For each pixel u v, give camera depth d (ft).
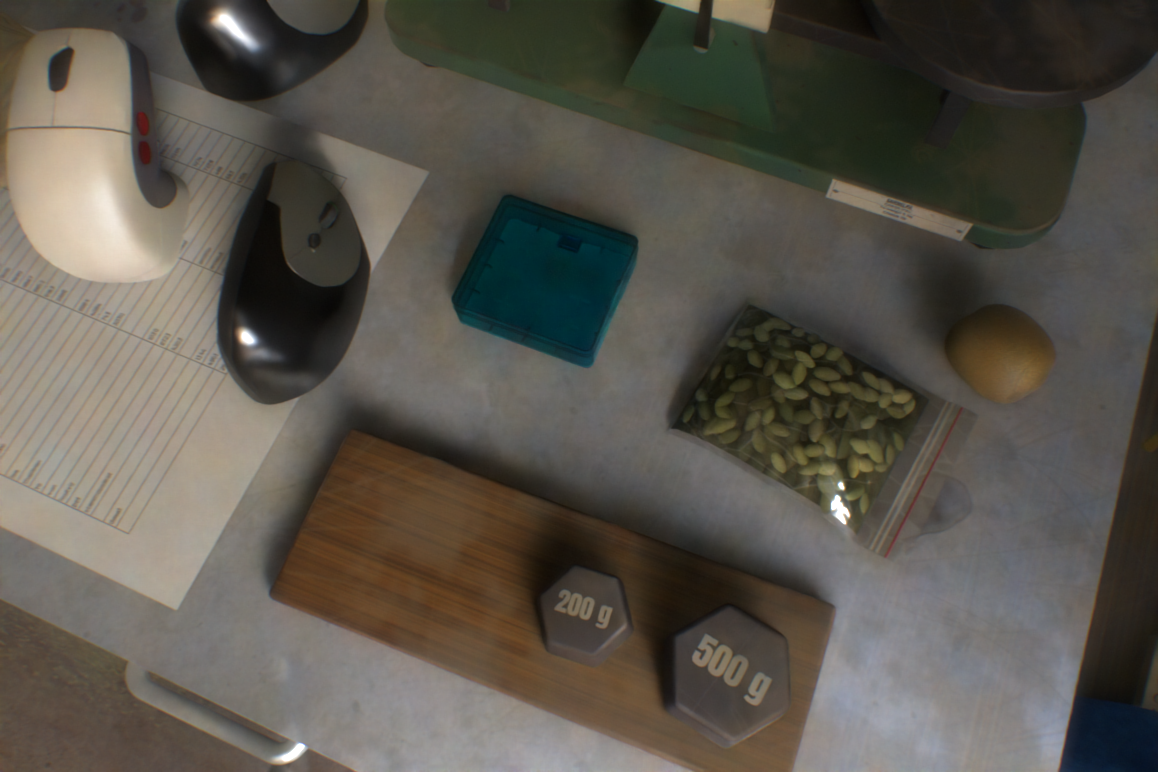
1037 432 1.517
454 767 1.354
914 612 1.416
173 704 1.728
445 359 1.599
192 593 1.462
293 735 1.378
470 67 1.739
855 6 1.468
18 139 1.473
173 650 1.430
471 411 1.562
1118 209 1.668
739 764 1.289
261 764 3.979
